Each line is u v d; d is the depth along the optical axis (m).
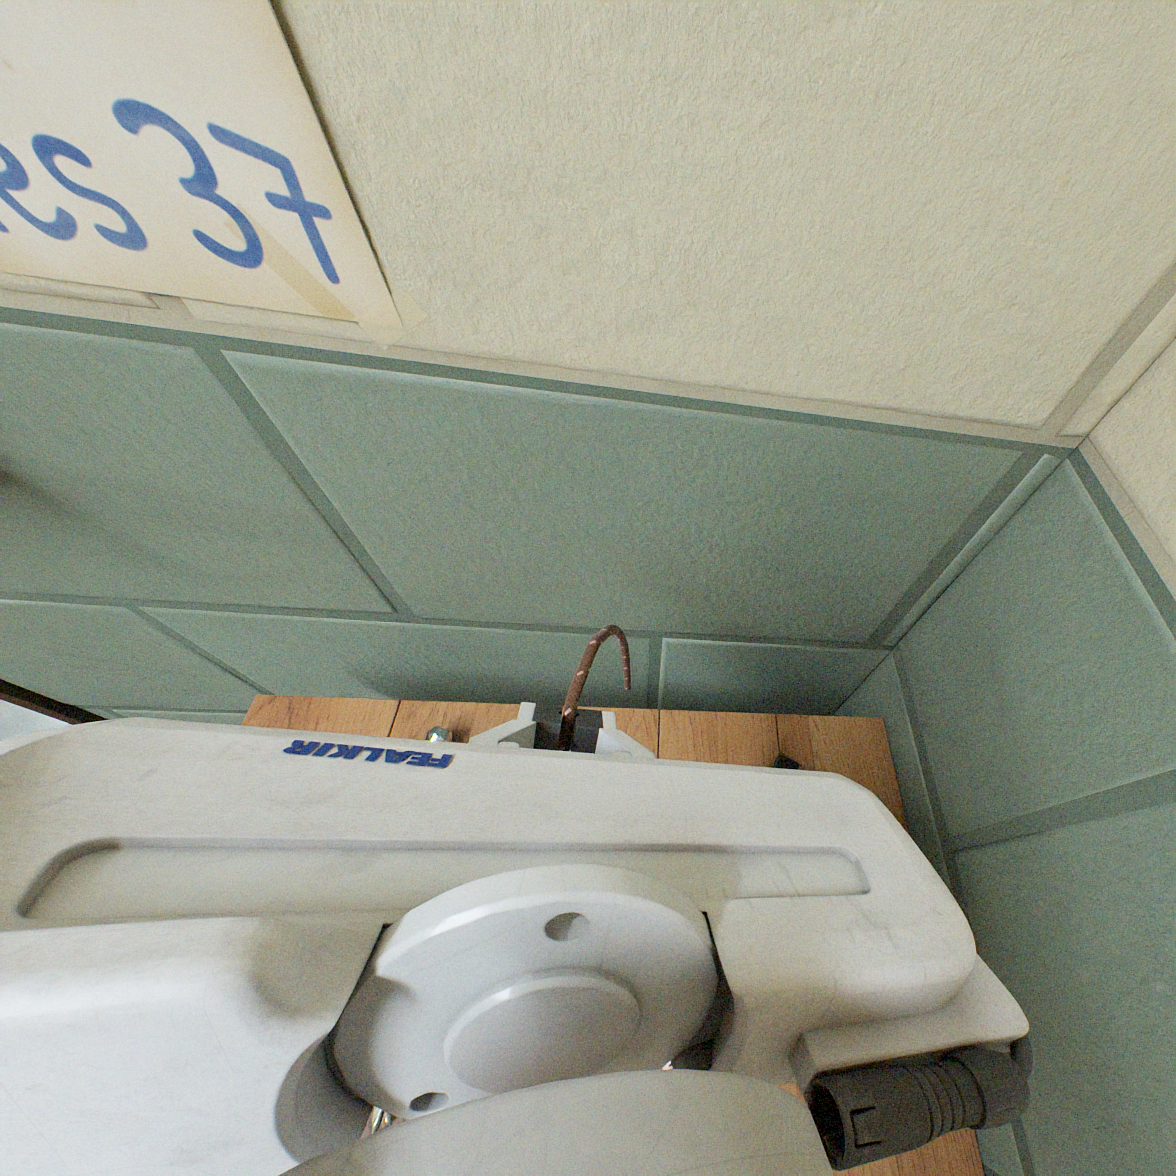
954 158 0.167
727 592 0.383
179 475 0.273
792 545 0.337
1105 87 0.153
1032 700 0.298
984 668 0.342
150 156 0.160
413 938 0.062
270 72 0.145
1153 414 0.232
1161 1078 0.216
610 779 0.117
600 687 0.529
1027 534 0.308
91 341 0.211
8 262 0.185
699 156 0.165
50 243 0.180
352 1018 0.065
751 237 0.185
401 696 0.536
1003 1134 0.307
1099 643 0.255
